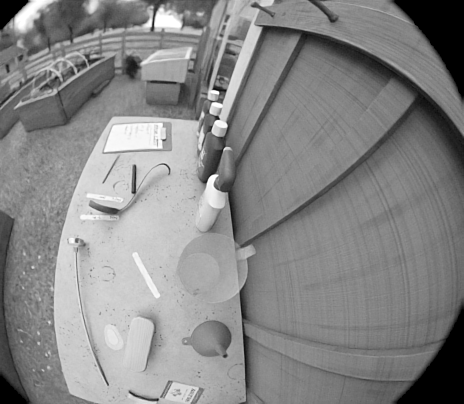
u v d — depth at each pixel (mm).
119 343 276
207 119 511
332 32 97
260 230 383
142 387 214
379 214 123
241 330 375
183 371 276
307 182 239
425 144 51
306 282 234
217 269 453
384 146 110
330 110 190
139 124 679
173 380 252
